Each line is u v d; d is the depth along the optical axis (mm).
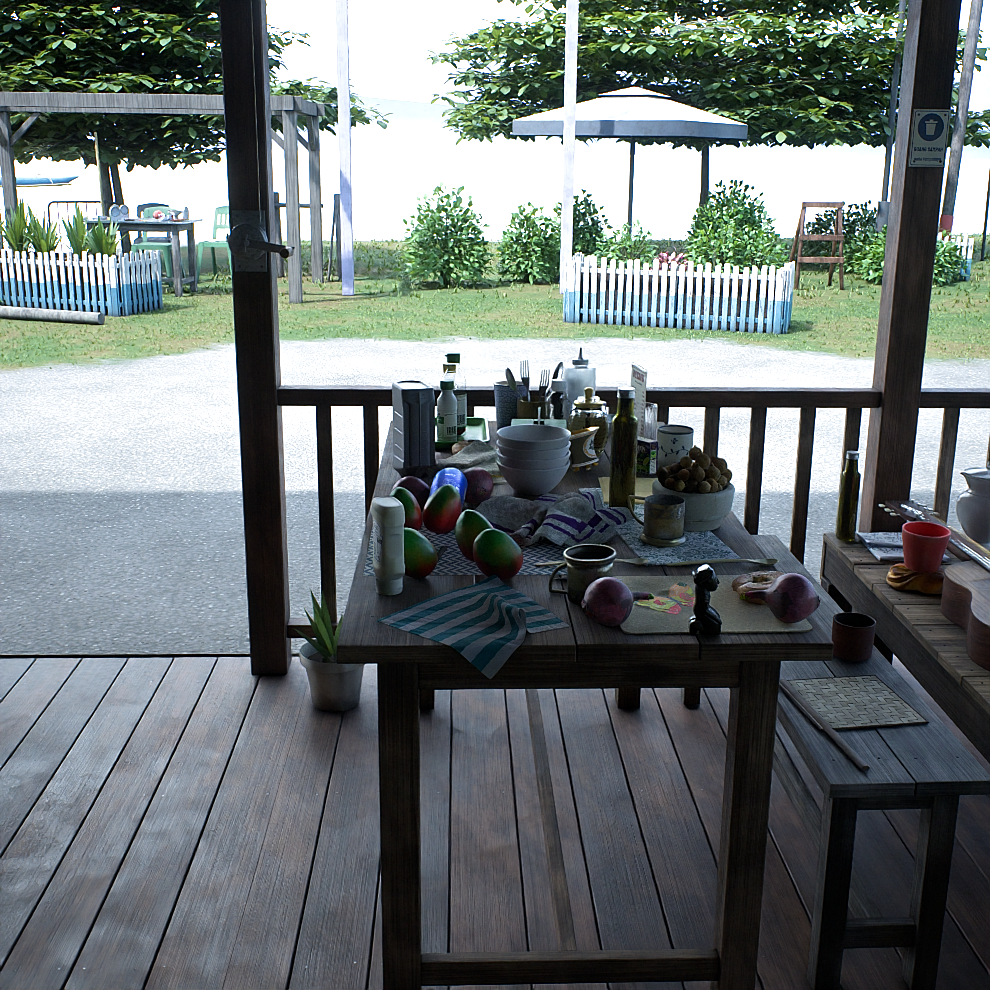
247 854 2489
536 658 1690
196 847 2524
